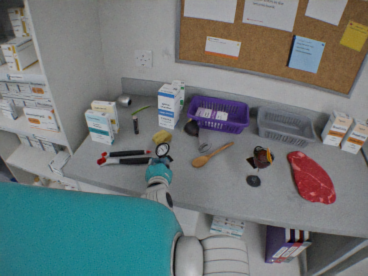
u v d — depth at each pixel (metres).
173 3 0.854
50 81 0.772
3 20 1.031
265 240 1.364
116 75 1.170
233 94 1.071
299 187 0.770
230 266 0.308
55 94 0.820
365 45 0.730
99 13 0.942
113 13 0.932
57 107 0.851
